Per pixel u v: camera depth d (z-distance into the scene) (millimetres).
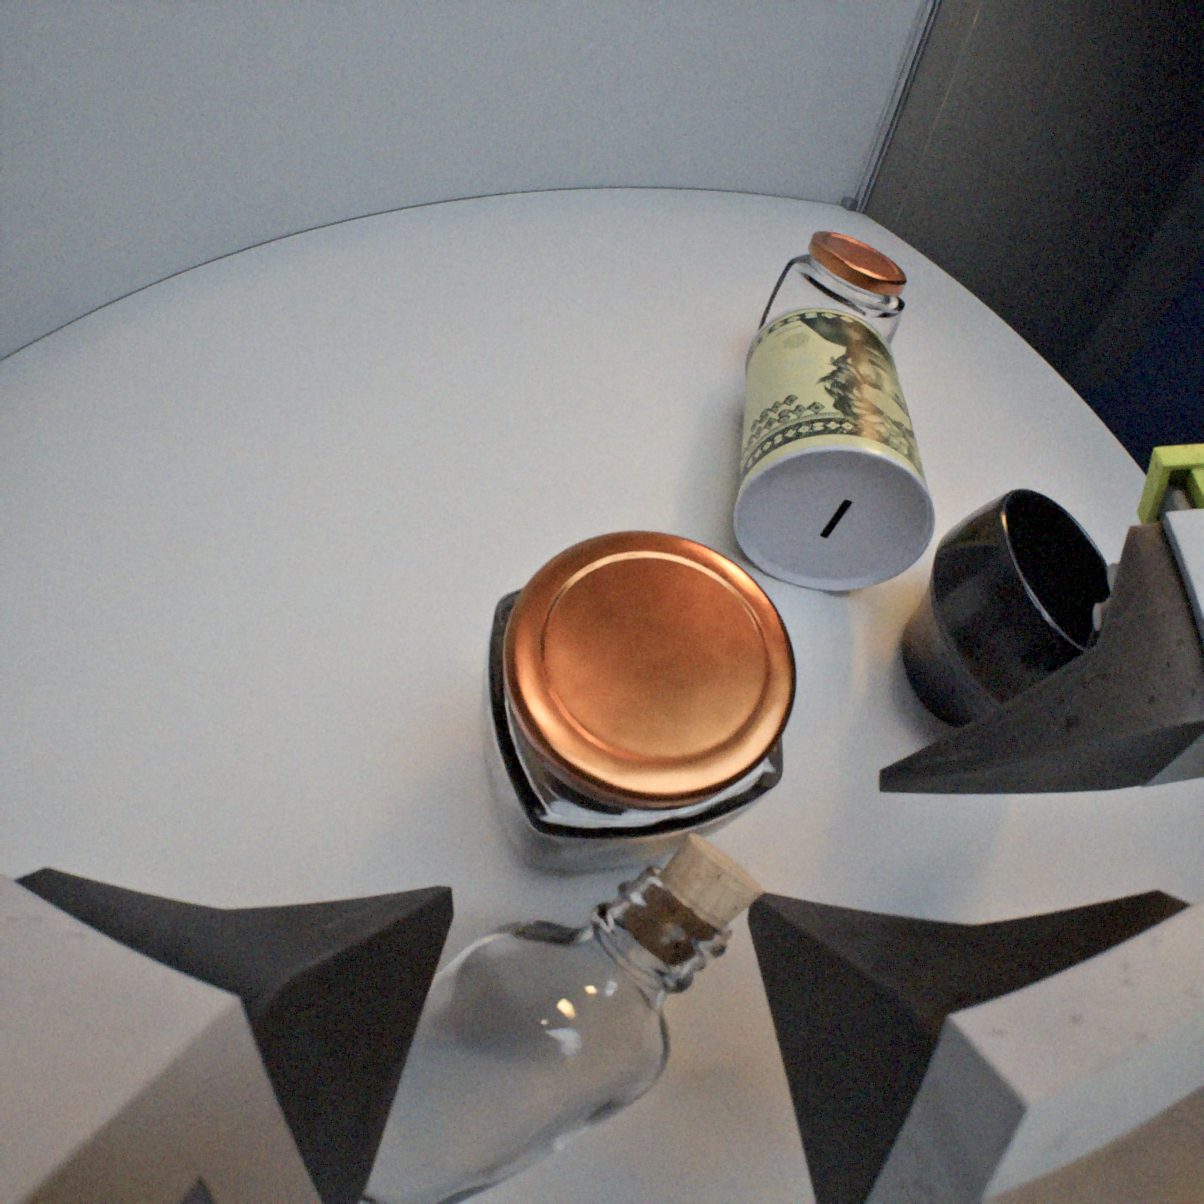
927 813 204
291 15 232
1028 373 470
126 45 177
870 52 431
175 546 224
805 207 610
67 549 211
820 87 472
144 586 210
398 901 69
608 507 269
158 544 223
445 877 173
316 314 334
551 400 306
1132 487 402
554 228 440
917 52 420
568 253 412
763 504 231
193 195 318
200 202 327
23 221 224
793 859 190
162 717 181
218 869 156
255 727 189
